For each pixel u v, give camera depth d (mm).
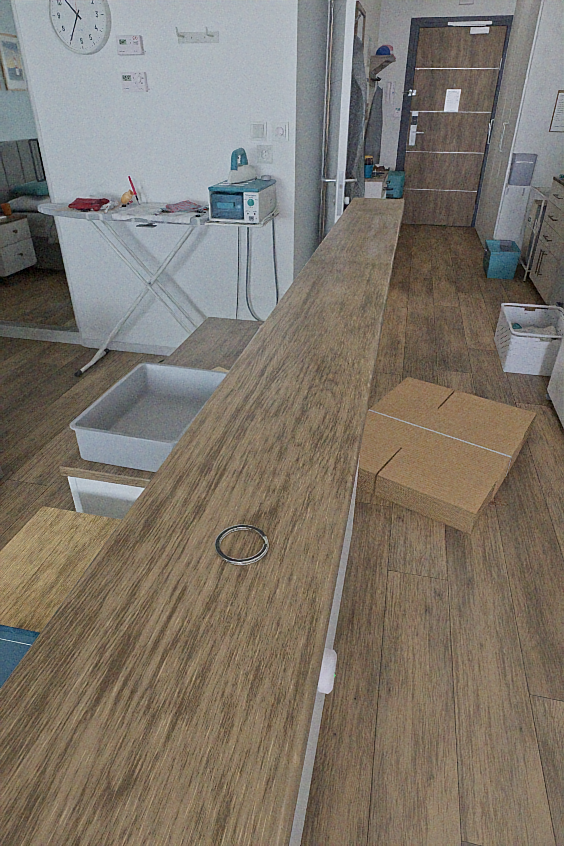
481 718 1370
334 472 360
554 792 1223
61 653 241
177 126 2630
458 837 1148
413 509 2052
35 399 2816
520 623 1619
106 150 2766
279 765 201
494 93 5966
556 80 4444
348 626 1608
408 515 2040
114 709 219
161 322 3209
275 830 183
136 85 2550
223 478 353
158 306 3159
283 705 221
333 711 1384
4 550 831
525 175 4709
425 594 1713
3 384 2963
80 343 3447
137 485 935
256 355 524
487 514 2046
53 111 2727
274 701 222
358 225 1074
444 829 1160
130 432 1047
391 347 3430
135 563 288
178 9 2381
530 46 4449
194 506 329
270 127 2538
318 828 1161
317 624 255
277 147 2576
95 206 2588
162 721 215
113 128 2703
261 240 2822
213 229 2850
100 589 273
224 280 2982
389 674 1474
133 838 181
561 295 3903
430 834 1152
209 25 2385
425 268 5054
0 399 2814
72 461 968
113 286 3159
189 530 311
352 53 2365
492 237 5204
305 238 3101
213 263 2946
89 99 2659
